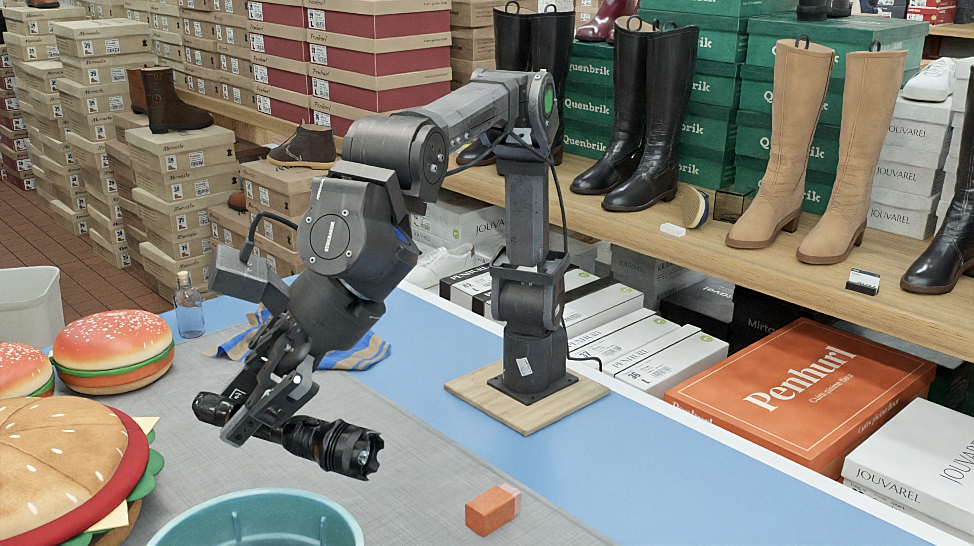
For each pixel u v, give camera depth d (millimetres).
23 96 4645
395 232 711
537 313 1086
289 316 757
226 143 3438
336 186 637
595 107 2722
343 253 631
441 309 1419
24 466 812
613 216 2243
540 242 1055
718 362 2068
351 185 633
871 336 2321
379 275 677
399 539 887
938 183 2058
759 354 1985
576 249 2782
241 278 676
